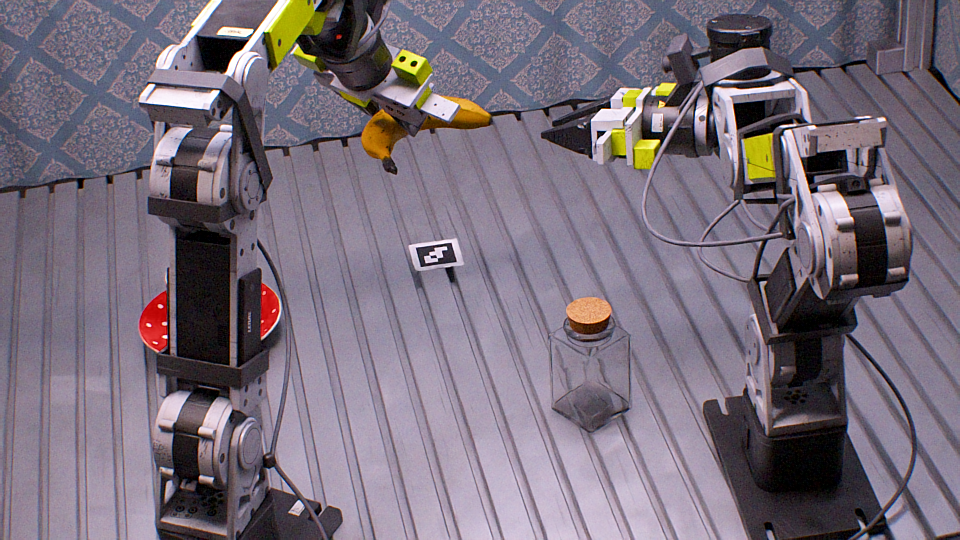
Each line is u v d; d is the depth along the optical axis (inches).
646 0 83.81
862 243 48.84
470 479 62.37
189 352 55.27
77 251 77.90
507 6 82.74
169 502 56.90
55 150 82.34
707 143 62.14
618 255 75.09
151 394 68.71
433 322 71.60
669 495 60.86
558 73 85.52
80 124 81.50
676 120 59.59
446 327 70.55
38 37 78.87
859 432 63.01
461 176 80.81
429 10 81.98
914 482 60.38
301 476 63.11
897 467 61.15
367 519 61.56
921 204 76.17
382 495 61.92
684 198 77.87
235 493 55.28
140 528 61.13
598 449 63.34
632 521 59.84
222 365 54.53
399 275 74.04
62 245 77.98
